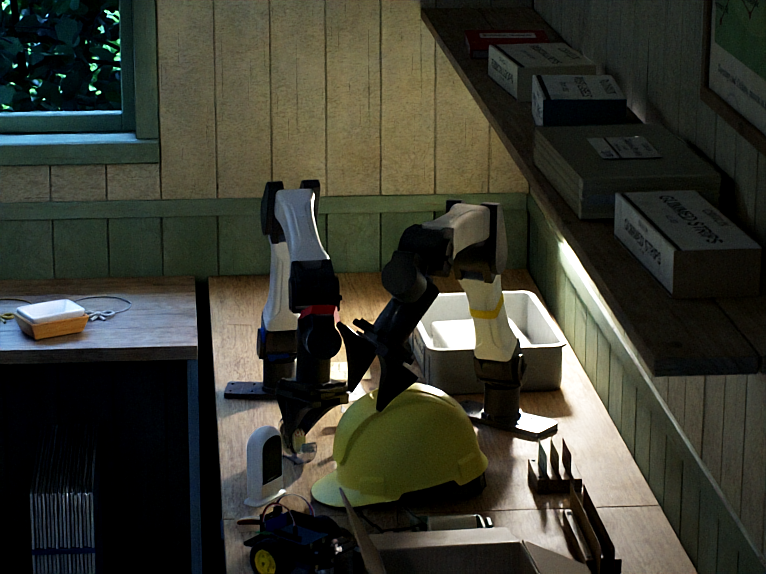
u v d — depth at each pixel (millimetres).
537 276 4831
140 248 4868
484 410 3978
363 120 4835
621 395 3931
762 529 2985
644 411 3737
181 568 5077
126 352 4404
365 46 4791
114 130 4871
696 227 2785
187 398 4969
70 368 4927
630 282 2769
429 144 4862
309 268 3729
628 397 3867
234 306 4665
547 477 3673
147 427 4980
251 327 4525
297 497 3640
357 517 2979
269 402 4087
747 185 3023
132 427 4977
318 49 4784
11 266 4853
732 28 3042
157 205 4838
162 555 5065
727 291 2707
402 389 3502
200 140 4815
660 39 3546
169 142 4810
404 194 4887
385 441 3566
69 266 4865
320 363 3704
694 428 3368
